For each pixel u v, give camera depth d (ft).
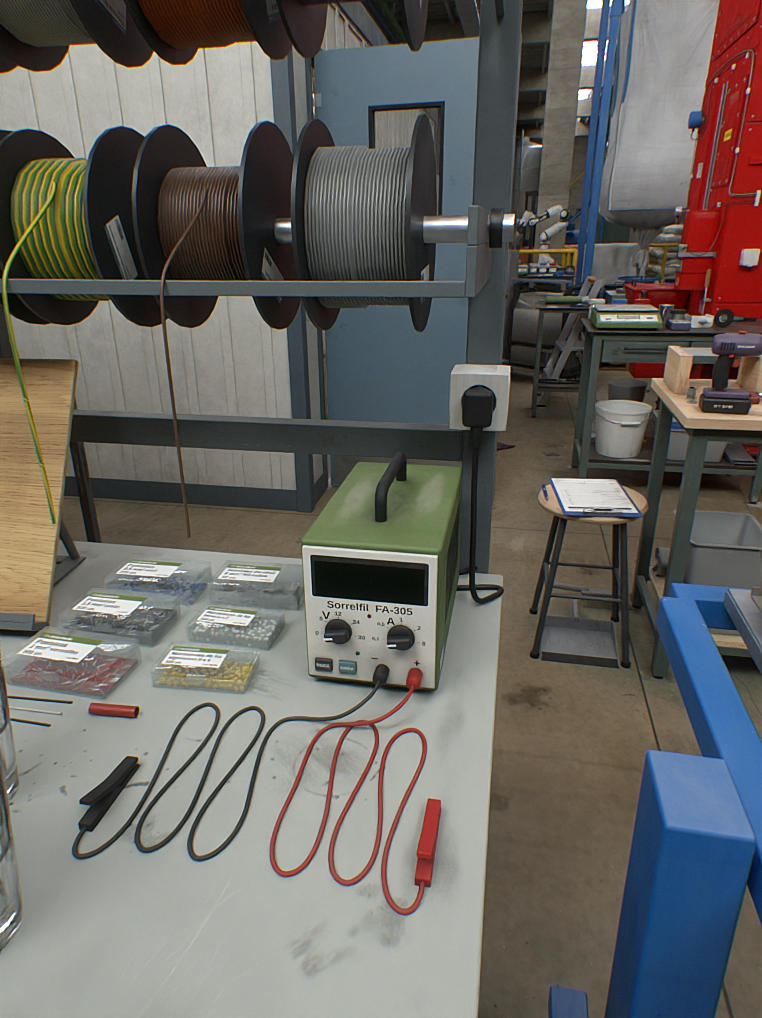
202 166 2.408
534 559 9.589
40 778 1.872
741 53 11.572
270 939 1.439
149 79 9.418
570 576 9.105
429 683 2.127
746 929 4.526
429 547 1.979
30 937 1.454
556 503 6.926
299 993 1.338
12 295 2.356
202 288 1.873
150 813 1.752
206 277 2.224
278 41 2.103
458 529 2.608
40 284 1.962
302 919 1.478
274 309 2.262
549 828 5.273
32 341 11.188
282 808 1.746
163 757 1.921
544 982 4.213
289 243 2.253
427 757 1.924
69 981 1.369
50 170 2.201
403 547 1.989
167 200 2.124
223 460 11.348
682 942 1.694
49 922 1.484
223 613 2.527
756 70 10.844
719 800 1.647
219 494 11.543
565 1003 3.785
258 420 2.971
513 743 6.143
